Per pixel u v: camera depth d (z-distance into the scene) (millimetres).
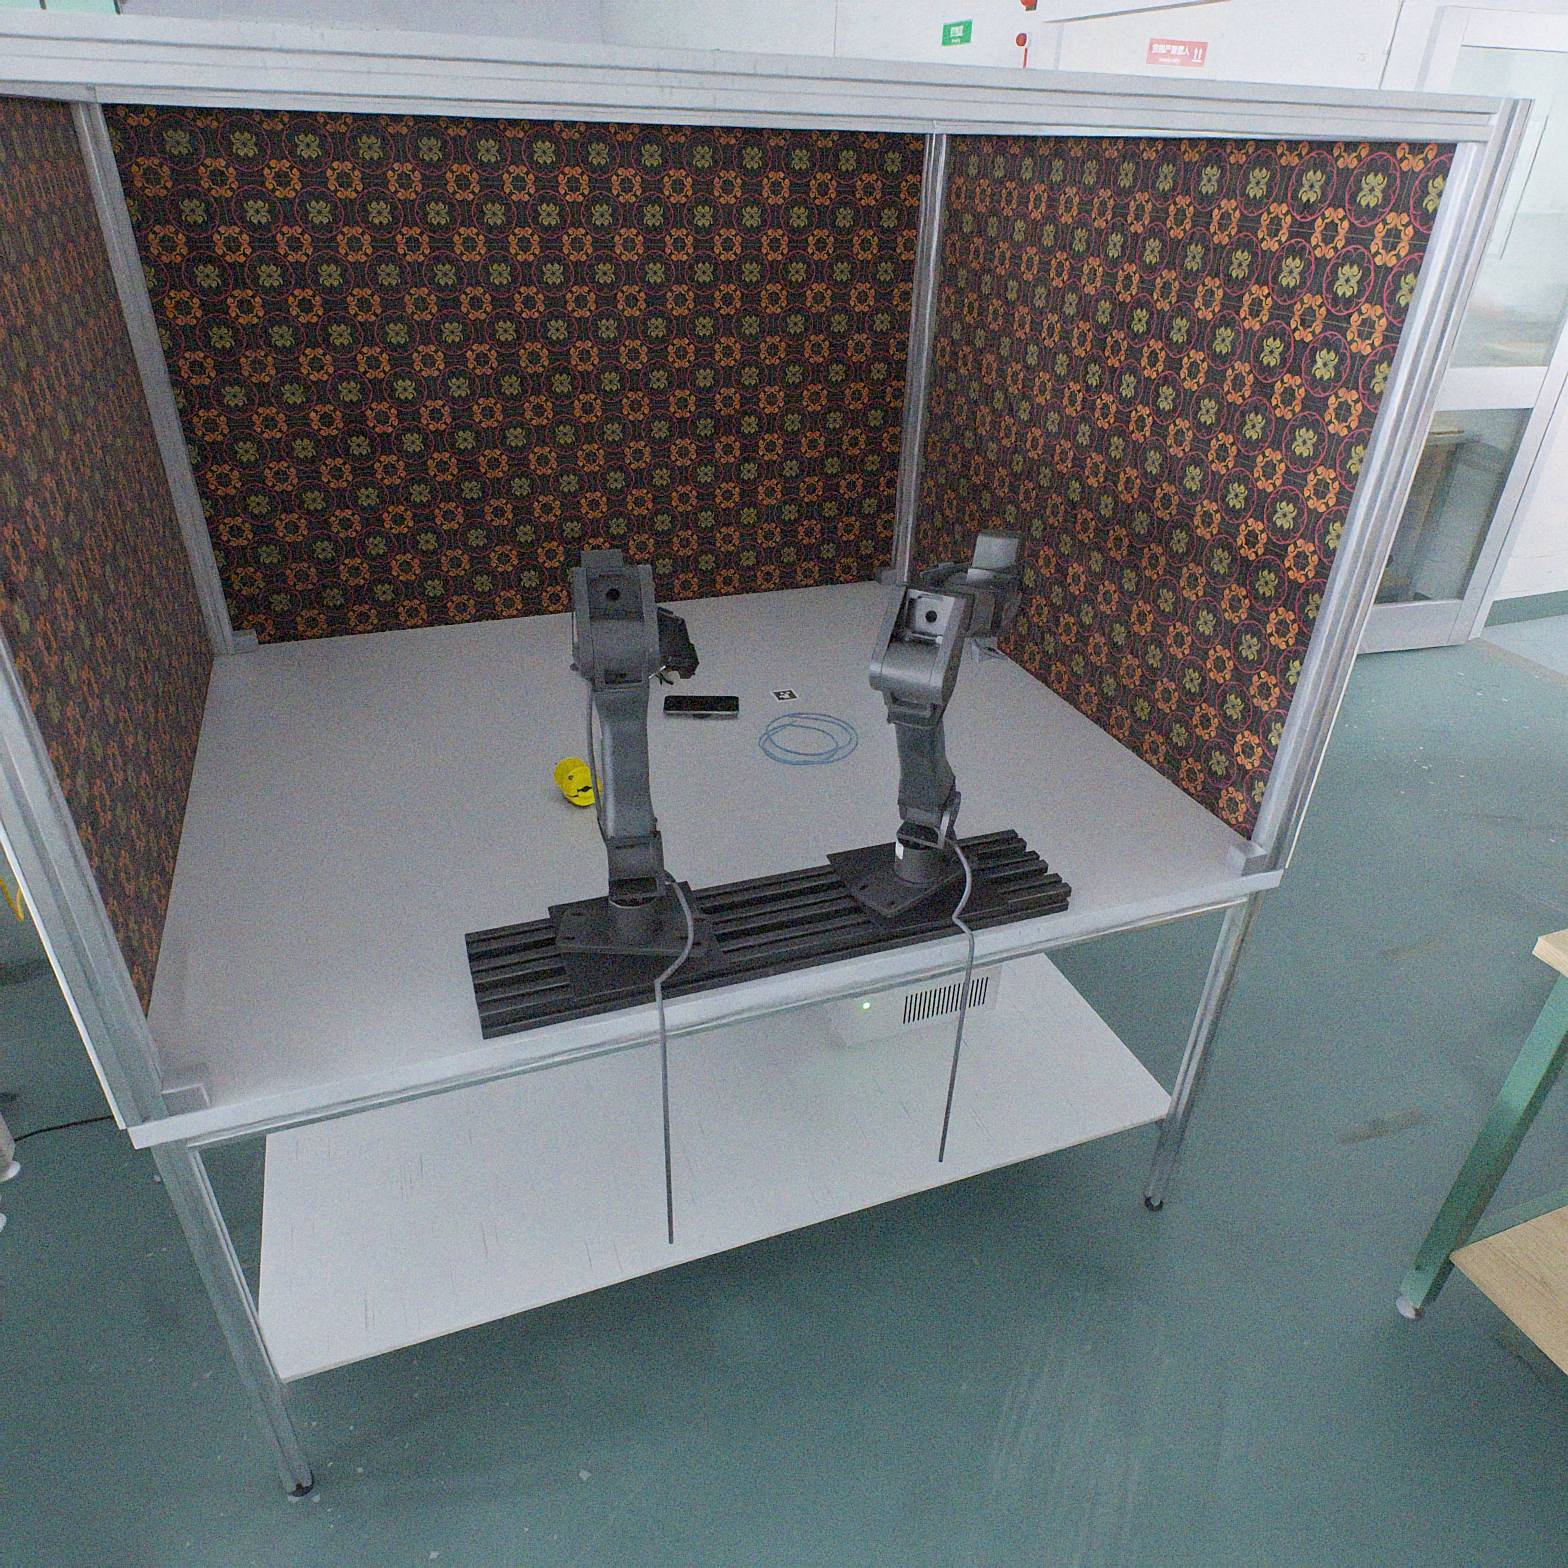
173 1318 1776
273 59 761
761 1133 1850
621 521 2336
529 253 2023
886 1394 1702
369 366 2023
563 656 2194
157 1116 1143
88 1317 1774
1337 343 1383
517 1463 1598
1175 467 1697
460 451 2152
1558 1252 1742
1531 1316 1644
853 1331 1791
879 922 1400
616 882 1329
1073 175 1817
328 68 774
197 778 1747
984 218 2084
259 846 1588
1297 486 1479
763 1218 1705
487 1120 1858
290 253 1894
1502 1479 1619
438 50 784
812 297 2243
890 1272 1886
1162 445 1717
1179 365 1654
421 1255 1632
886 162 2164
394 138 1865
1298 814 1562
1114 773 1847
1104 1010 2477
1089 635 1977
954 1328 1800
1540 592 4610
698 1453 1618
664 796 1741
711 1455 1616
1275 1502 1582
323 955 1384
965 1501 1571
